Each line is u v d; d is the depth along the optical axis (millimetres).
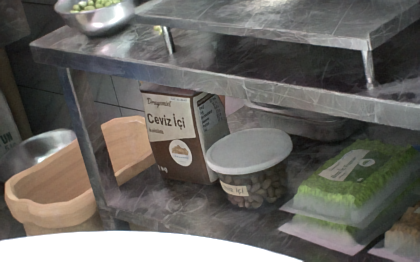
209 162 1851
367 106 1364
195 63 1608
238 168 1804
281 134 1892
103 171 1983
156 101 1965
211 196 1943
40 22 3034
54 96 3168
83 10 1876
